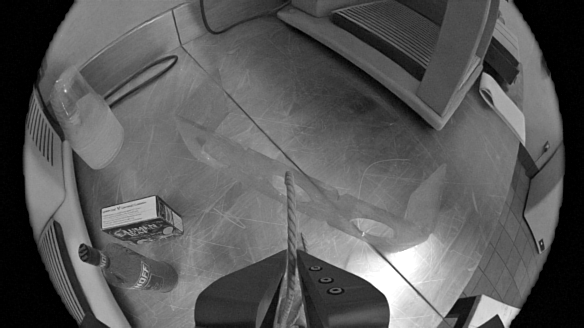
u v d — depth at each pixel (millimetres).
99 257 122
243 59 439
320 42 479
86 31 271
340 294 69
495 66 485
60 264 175
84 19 242
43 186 171
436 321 221
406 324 224
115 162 317
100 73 353
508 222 1190
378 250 276
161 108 373
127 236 227
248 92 393
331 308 61
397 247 277
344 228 289
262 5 531
